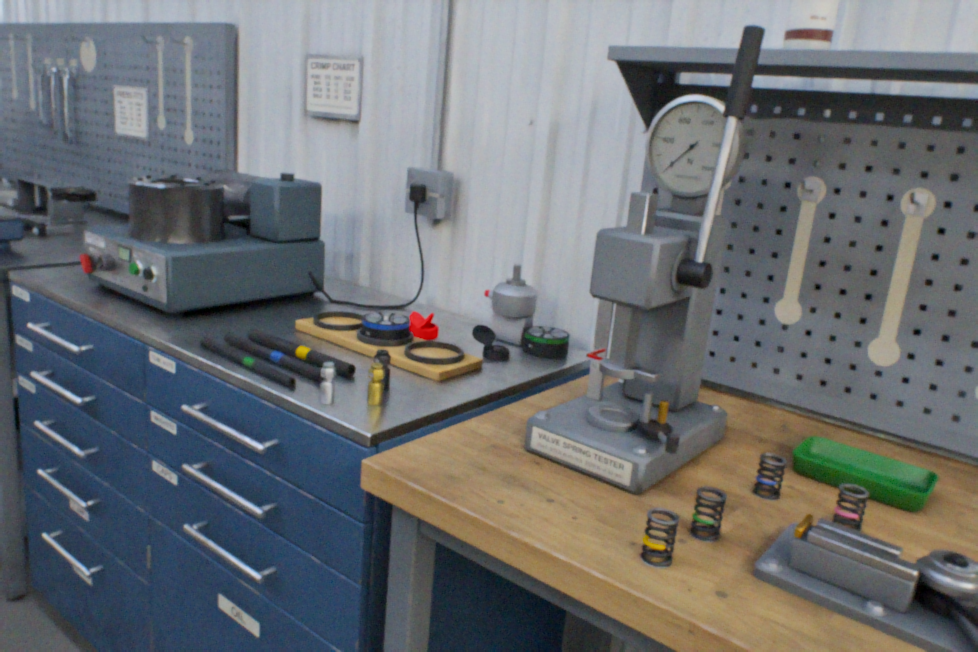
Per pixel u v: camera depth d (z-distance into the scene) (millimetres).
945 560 743
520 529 846
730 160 1004
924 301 1136
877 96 1135
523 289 1508
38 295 1669
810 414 1319
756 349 1304
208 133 2205
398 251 1887
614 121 1474
